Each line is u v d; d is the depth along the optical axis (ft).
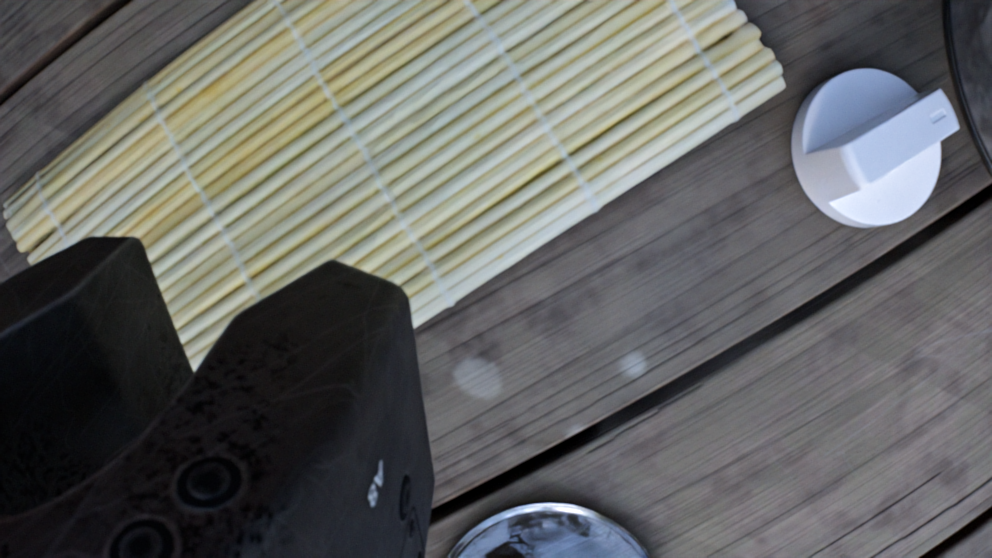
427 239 0.737
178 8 0.768
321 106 0.742
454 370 0.767
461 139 0.726
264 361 0.351
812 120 0.696
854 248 0.732
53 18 0.779
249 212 0.751
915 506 0.738
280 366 0.348
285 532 0.281
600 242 0.750
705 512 0.755
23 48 0.784
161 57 0.772
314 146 0.742
